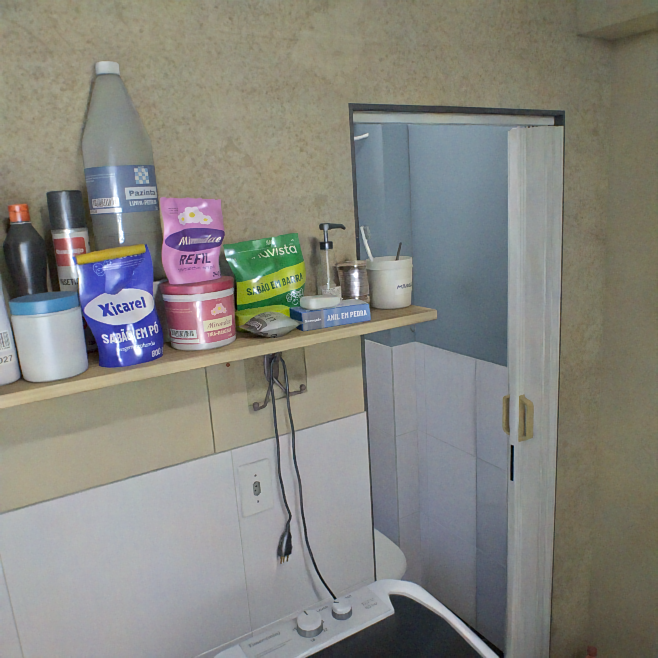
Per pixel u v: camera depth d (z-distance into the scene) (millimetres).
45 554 1070
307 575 1389
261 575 1322
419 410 2546
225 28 1097
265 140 1173
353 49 1242
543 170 1587
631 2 1439
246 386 1237
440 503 2525
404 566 2252
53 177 989
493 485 2219
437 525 2570
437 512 2554
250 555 1298
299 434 1315
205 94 1098
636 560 1879
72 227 926
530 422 1728
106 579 1137
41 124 967
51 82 964
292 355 1283
